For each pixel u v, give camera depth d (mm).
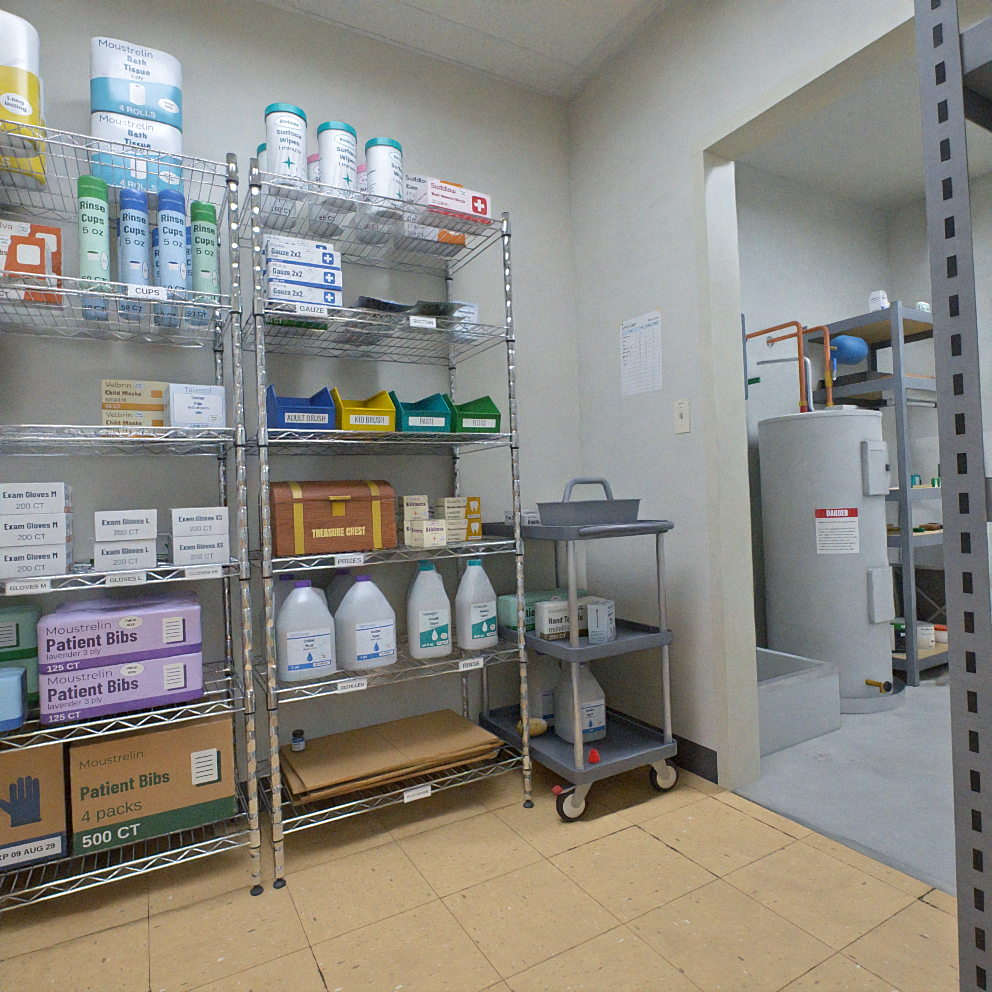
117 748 1482
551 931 1364
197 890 1557
